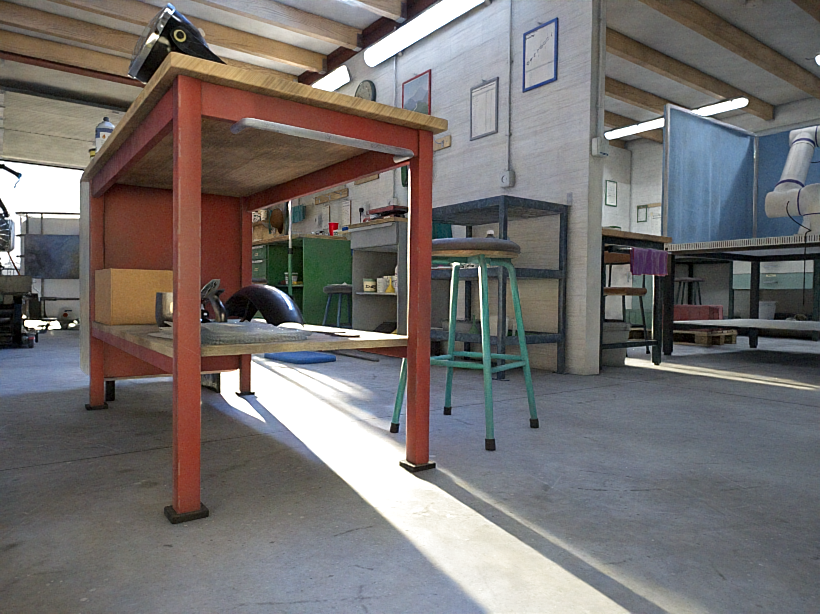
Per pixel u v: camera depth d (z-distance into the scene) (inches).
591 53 112.58
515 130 129.03
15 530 37.28
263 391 91.06
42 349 151.64
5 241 148.12
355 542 36.09
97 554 34.02
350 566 32.91
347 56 194.89
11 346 158.69
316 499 43.55
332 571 32.29
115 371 77.97
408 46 159.54
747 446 60.73
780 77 201.27
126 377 81.31
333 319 184.95
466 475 49.80
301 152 59.29
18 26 169.39
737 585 31.26
